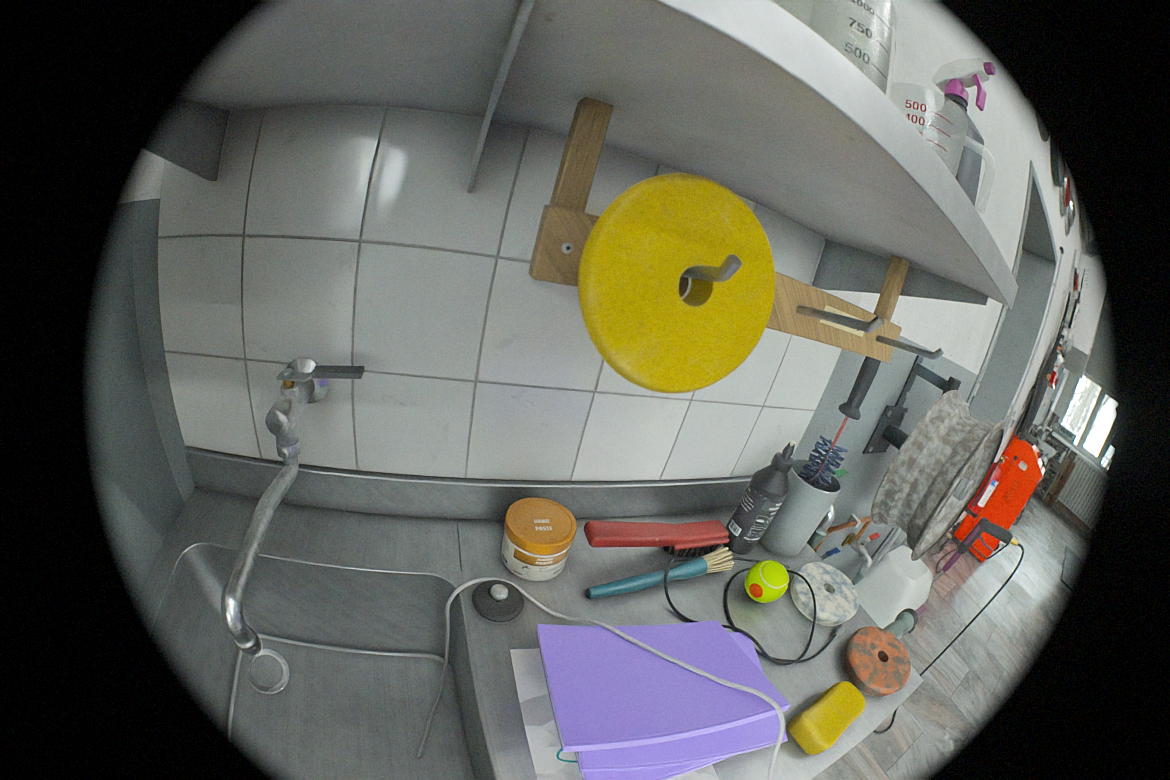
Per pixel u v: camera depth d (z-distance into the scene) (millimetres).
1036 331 1302
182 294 280
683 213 205
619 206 193
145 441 289
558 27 121
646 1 89
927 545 711
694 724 255
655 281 212
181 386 319
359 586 411
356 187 322
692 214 207
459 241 387
